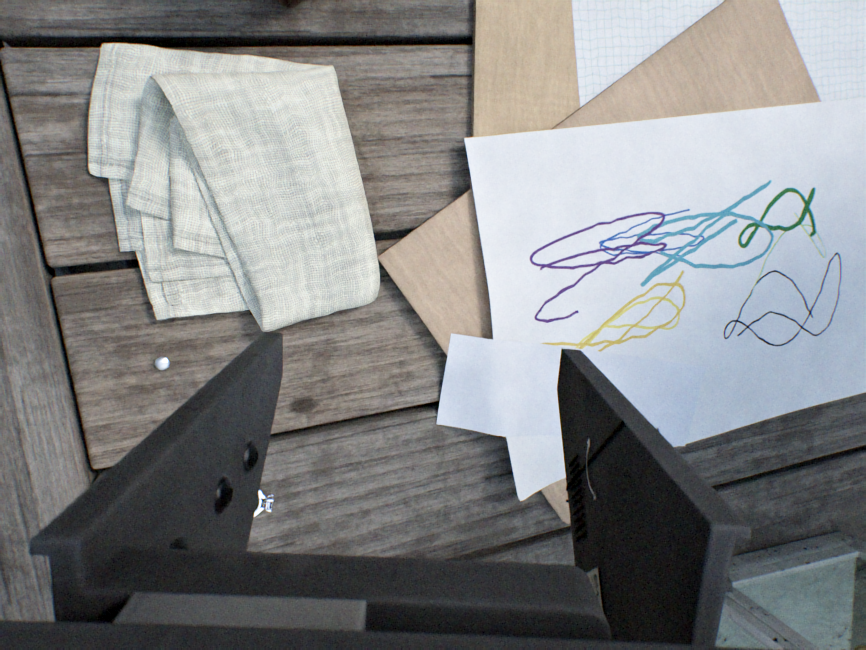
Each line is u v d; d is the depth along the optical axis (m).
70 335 0.276
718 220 0.367
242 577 0.060
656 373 0.372
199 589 0.058
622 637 0.089
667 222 0.357
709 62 0.353
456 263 0.321
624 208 0.348
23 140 0.261
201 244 0.278
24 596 0.285
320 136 0.277
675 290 0.365
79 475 0.285
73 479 0.284
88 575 0.057
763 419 0.411
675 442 0.387
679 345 0.373
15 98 0.258
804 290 0.396
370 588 0.059
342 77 0.298
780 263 0.387
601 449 0.103
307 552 0.325
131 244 0.275
